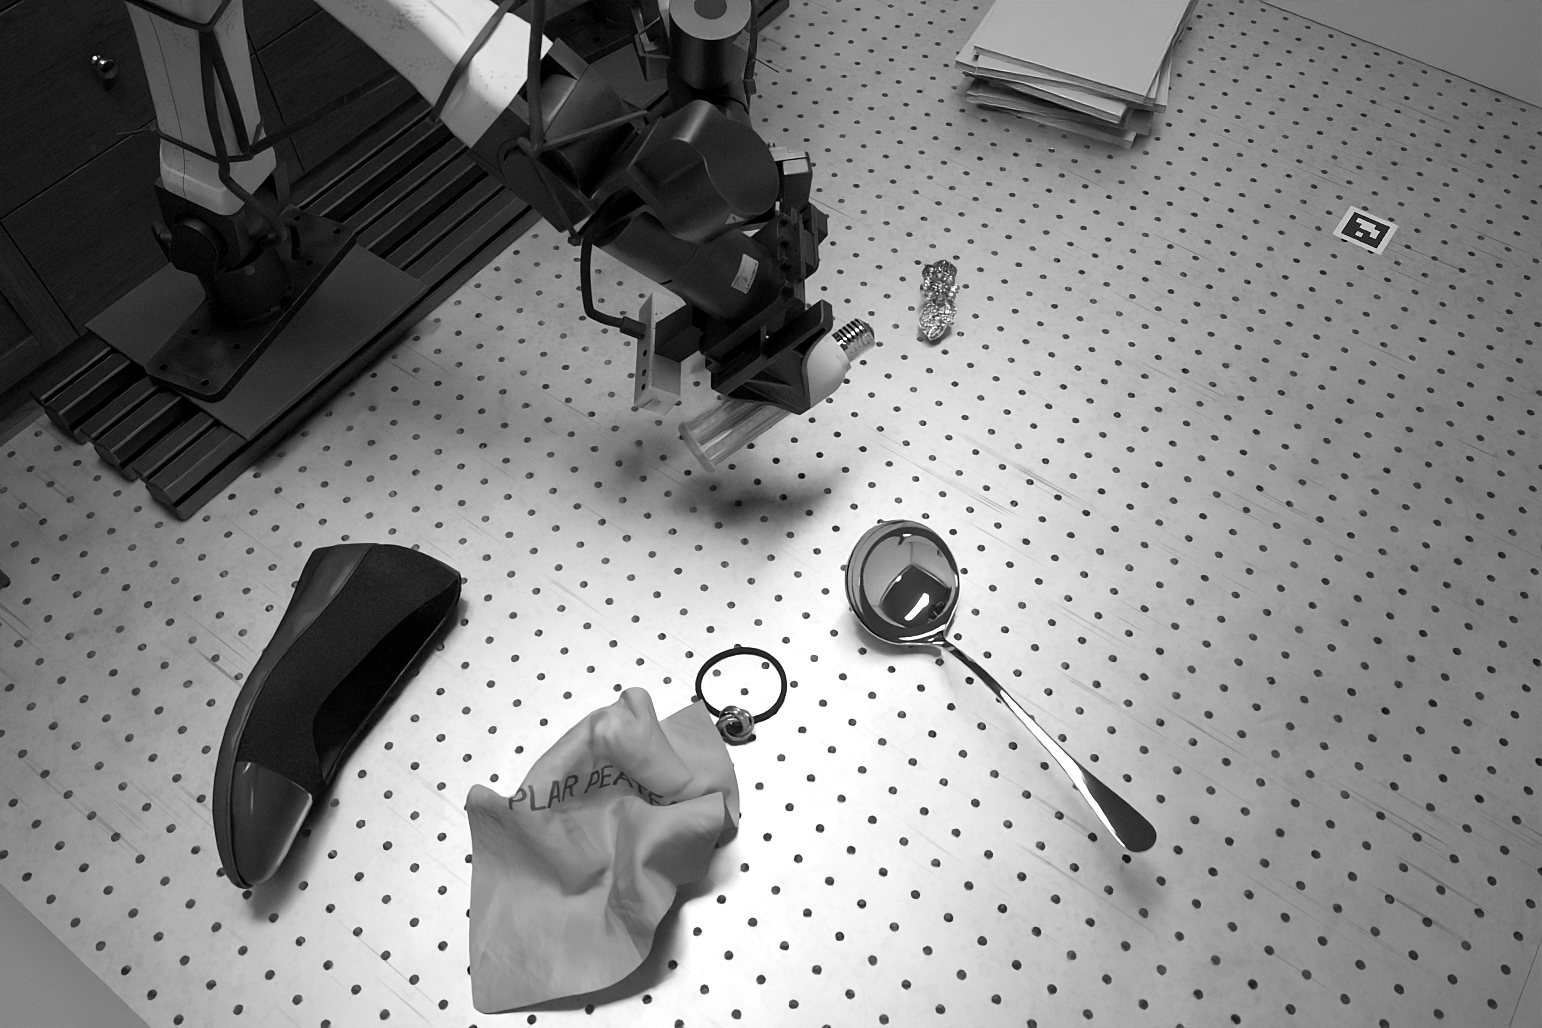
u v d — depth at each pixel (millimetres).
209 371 961
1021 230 1128
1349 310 1075
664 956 774
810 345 796
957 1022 754
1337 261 1108
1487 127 1208
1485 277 1097
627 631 900
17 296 1884
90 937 780
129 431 948
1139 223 1133
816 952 776
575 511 958
